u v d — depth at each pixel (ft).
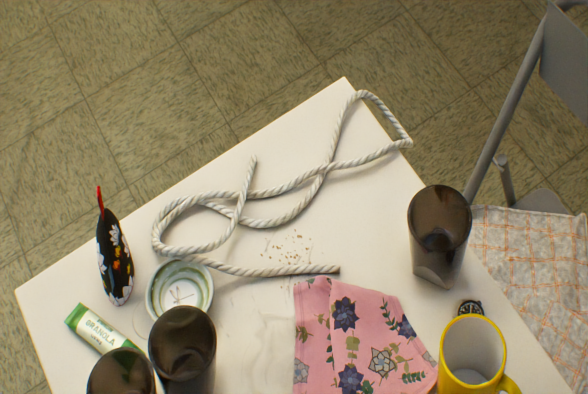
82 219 7.527
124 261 4.006
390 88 8.092
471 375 3.764
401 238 4.173
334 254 4.148
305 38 8.484
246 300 4.047
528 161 7.574
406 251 4.134
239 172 4.431
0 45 8.716
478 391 3.408
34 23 8.846
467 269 4.063
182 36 8.600
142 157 7.842
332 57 8.334
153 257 4.197
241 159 4.473
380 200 4.293
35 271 7.277
